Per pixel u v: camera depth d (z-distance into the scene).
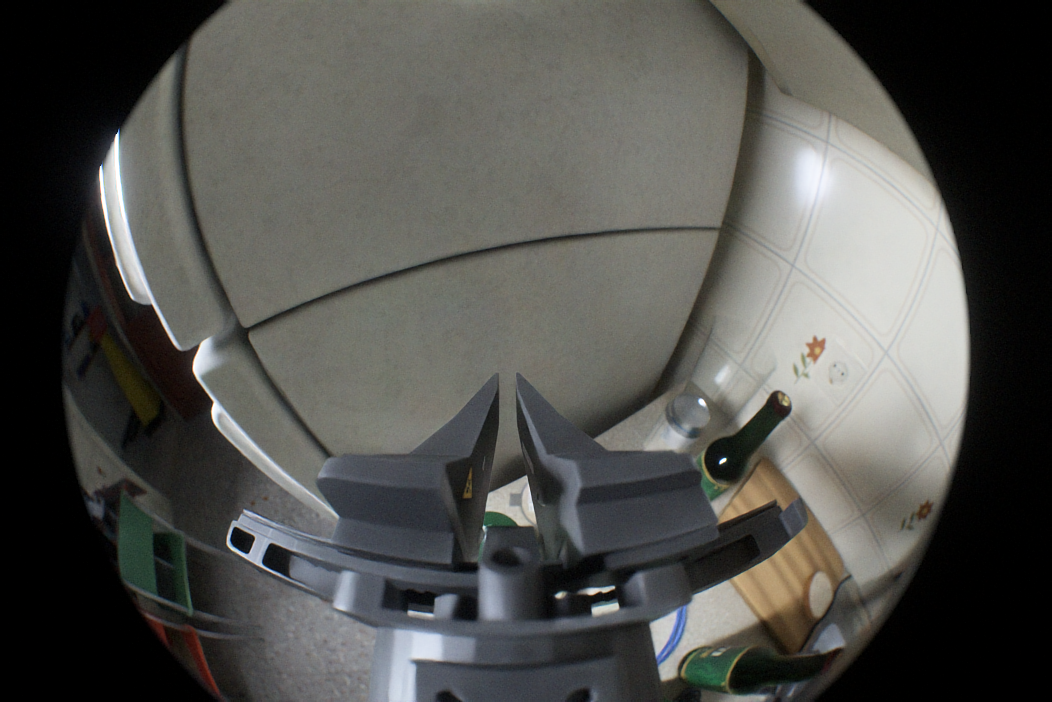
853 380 0.193
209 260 0.090
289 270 0.117
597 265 0.235
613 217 0.208
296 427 0.183
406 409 0.229
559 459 0.061
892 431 0.121
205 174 0.056
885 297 0.124
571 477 0.053
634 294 0.290
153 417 0.955
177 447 0.990
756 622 0.167
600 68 0.116
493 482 0.417
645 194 0.207
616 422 0.530
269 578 0.700
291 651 0.459
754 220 0.293
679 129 0.172
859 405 0.187
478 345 0.226
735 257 0.349
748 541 0.051
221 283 0.102
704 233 0.290
